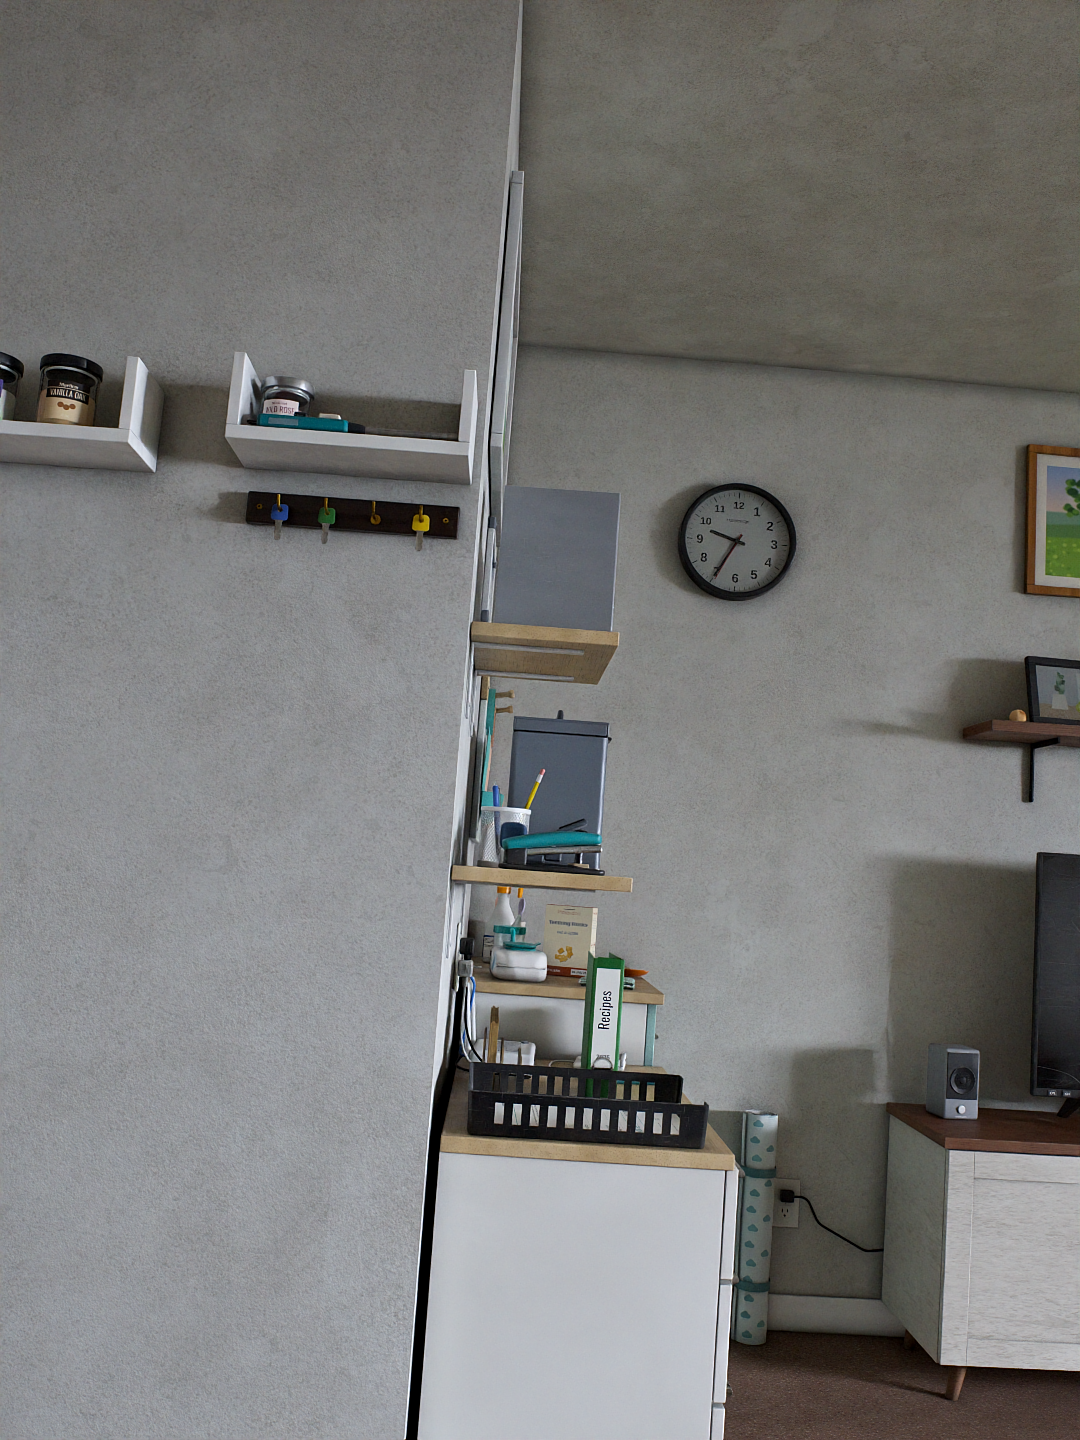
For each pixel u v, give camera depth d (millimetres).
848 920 3063
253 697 1658
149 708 1652
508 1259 1624
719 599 3151
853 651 3146
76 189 1737
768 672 3132
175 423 1700
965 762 3121
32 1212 1569
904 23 1907
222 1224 1575
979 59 1976
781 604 3155
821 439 3211
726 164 2331
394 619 1677
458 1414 1598
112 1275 1563
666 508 3175
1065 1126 2801
